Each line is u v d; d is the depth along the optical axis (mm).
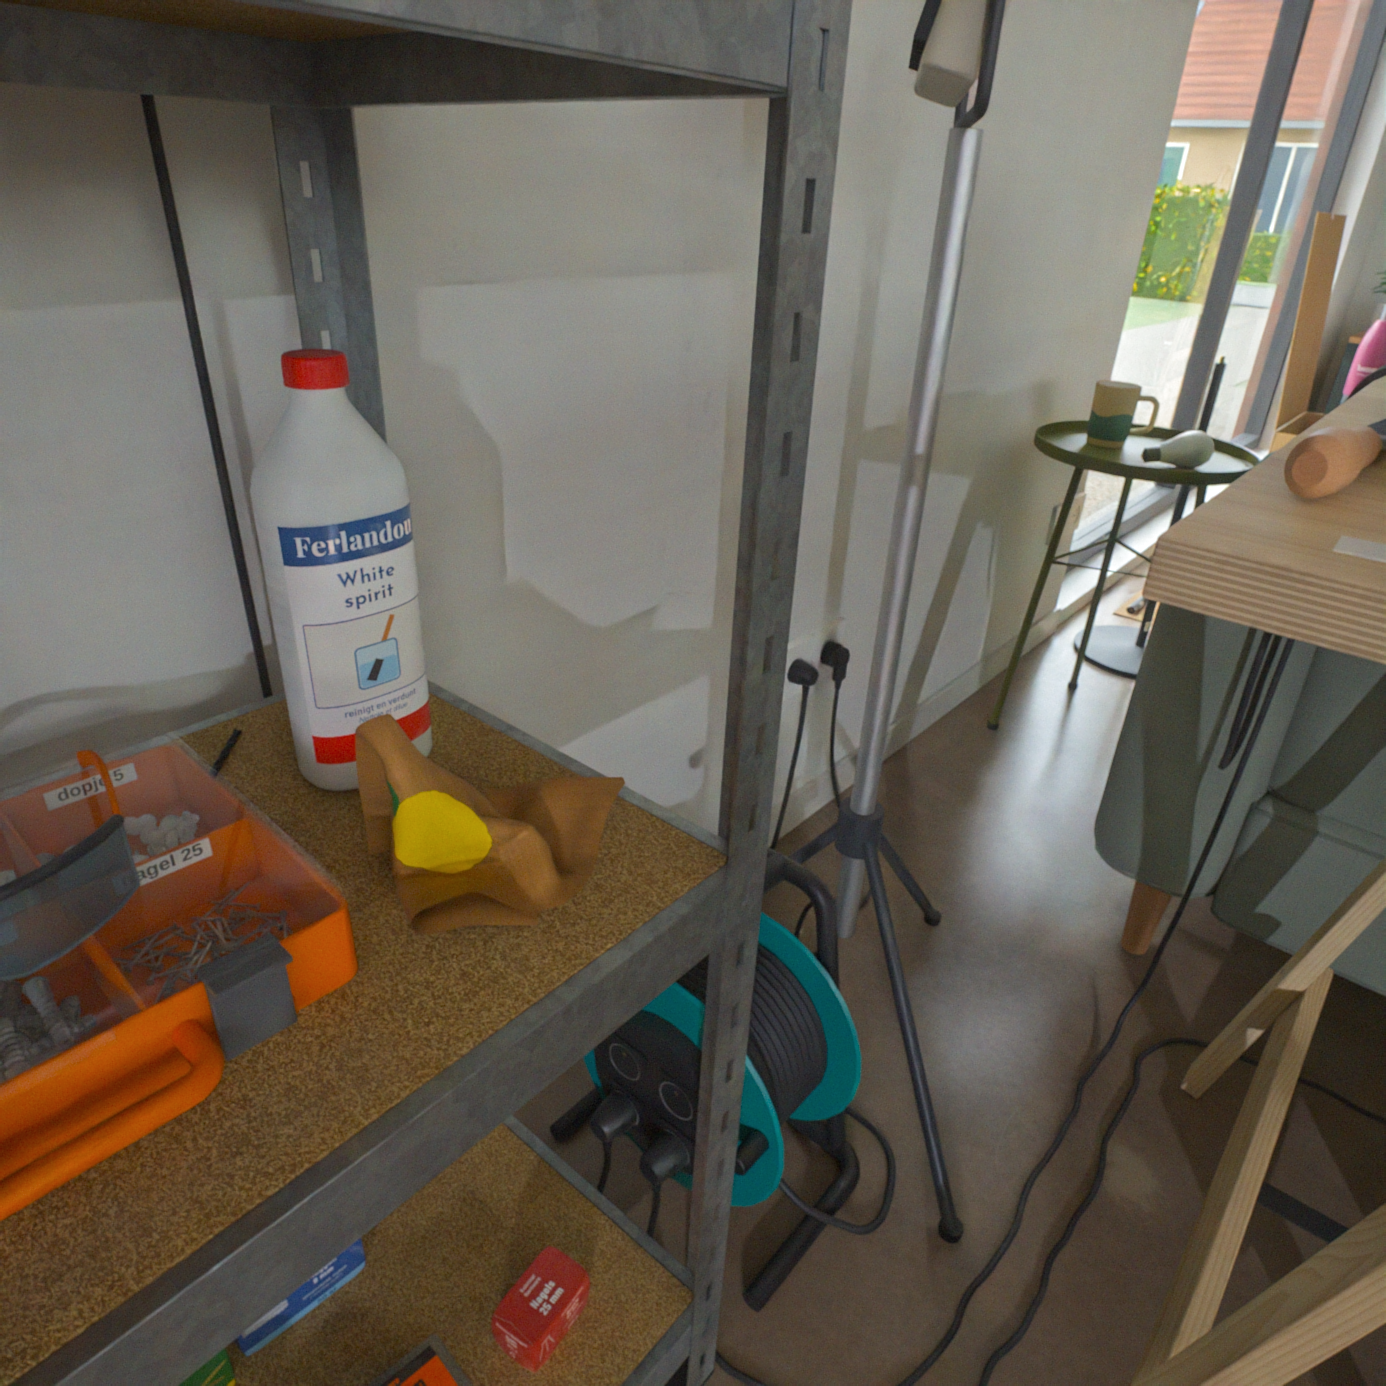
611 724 1084
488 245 751
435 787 484
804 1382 810
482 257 751
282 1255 355
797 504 448
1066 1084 1101
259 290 629
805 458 440
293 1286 365
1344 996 1242
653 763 1175
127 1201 350
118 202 551
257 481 504
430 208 703
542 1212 812
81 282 551
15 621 584
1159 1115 1067
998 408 1608
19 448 555
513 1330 690
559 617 958
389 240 687
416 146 678
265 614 712
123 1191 353
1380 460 456
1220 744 1062
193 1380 645
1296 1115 1073
